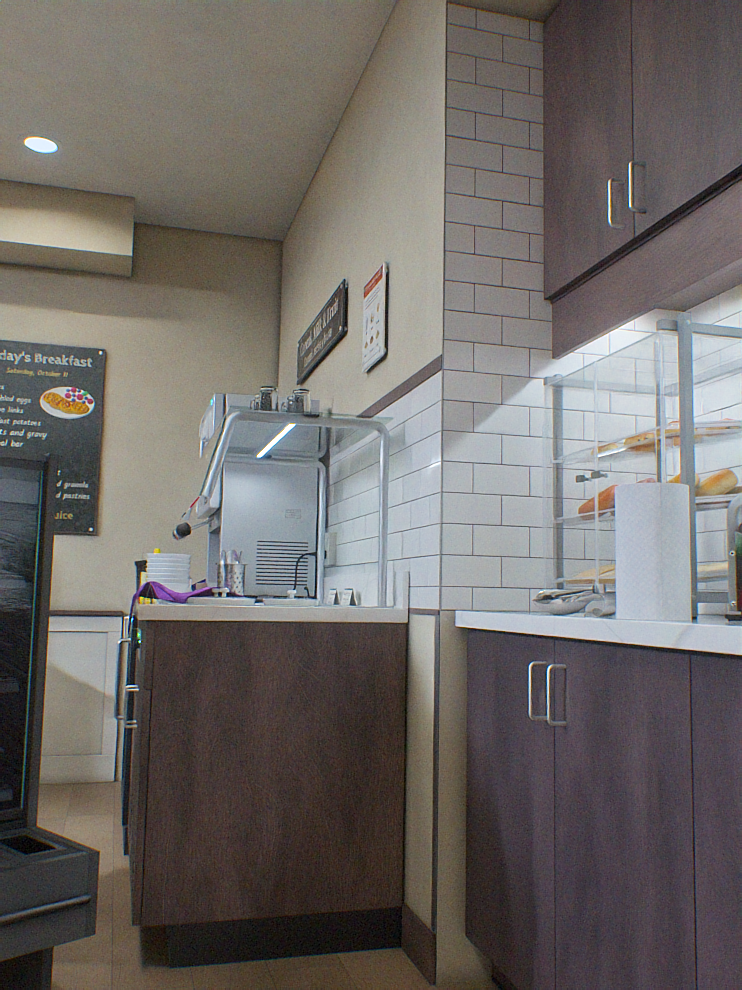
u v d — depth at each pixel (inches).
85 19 115.78
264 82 129.24
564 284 87.47
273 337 184.19
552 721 66.14
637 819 56.86
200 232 182.25
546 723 69.34
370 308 112.54
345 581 117.76
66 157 152.73
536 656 71.54
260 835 87.82
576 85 87.09
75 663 167.19
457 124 91.42
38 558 82.38
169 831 85.55
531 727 71.78
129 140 146.57
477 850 80.94
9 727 82.81
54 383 170.67
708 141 66.45
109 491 172.18
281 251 186.55
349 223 129.34
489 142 92.30
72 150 150.26
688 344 66.88
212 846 86.48
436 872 82.85
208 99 133.96
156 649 86.93
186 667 87.53
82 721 166.49
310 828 89.21
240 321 182.63
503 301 90.80
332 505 131.05
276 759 88.99
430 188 94.42
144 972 83.29
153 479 174.67
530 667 69.33
